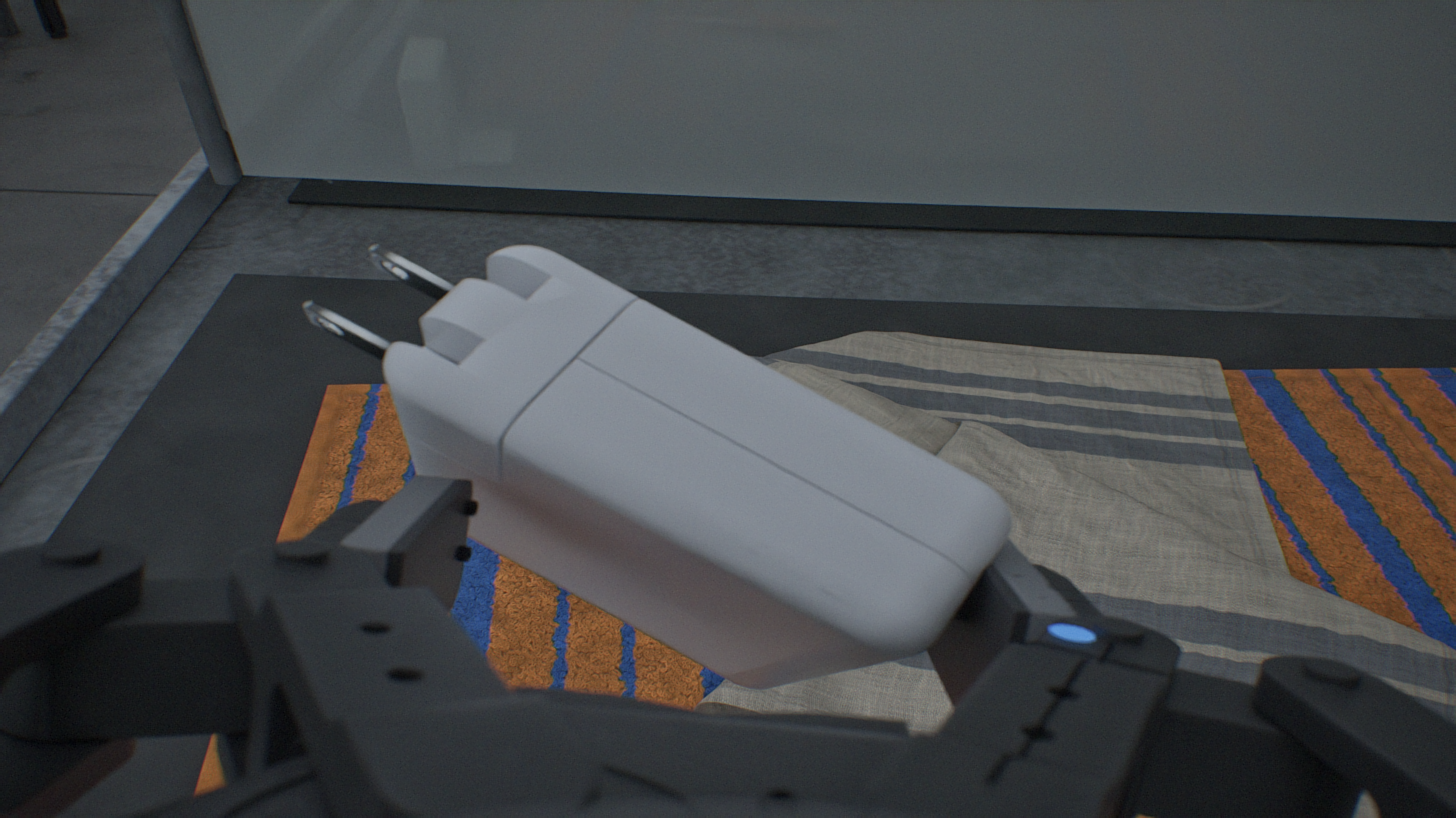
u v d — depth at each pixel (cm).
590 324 14.1
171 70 262.2
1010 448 50.6
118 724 11.0
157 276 63.7
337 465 51.7
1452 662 43.9
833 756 8.9
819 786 8.4
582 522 15.7
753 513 13.5
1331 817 11.2
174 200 65.7
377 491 50.5
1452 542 50.1
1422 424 56.5
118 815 38.5
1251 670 43.5
